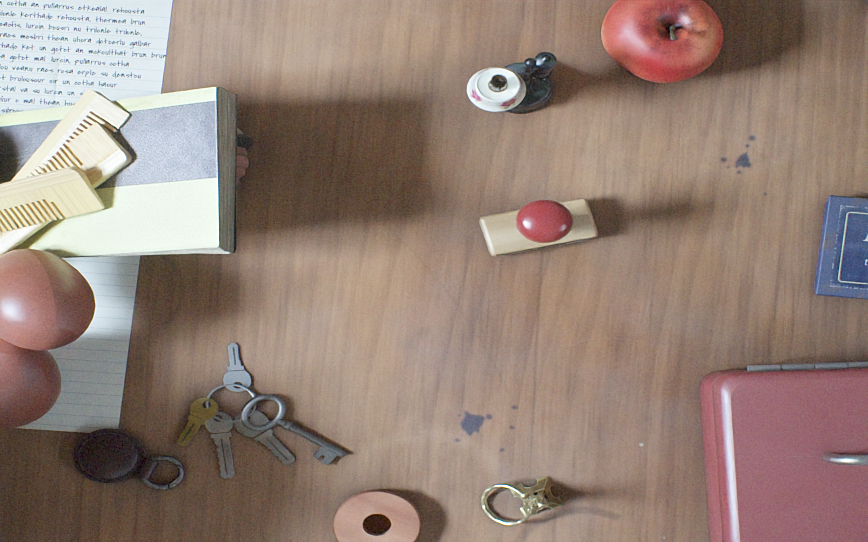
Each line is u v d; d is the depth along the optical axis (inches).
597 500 39.13
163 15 39.92
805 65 39.90
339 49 39.89
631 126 39.78
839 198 39.11
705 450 38.71
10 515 39.05
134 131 36.86
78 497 39.09
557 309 39.45
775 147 39.76
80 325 36.38
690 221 39.62
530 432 39.24
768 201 39.66
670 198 39.66
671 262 39.55
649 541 39.07
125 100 37.05
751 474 36.38
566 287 39.49
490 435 39.23
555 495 39.14
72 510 39.07
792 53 39.92
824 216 39.44
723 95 39.84
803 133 39.78
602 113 39.80
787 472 36.38
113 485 39.11
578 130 39.77
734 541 36.32
